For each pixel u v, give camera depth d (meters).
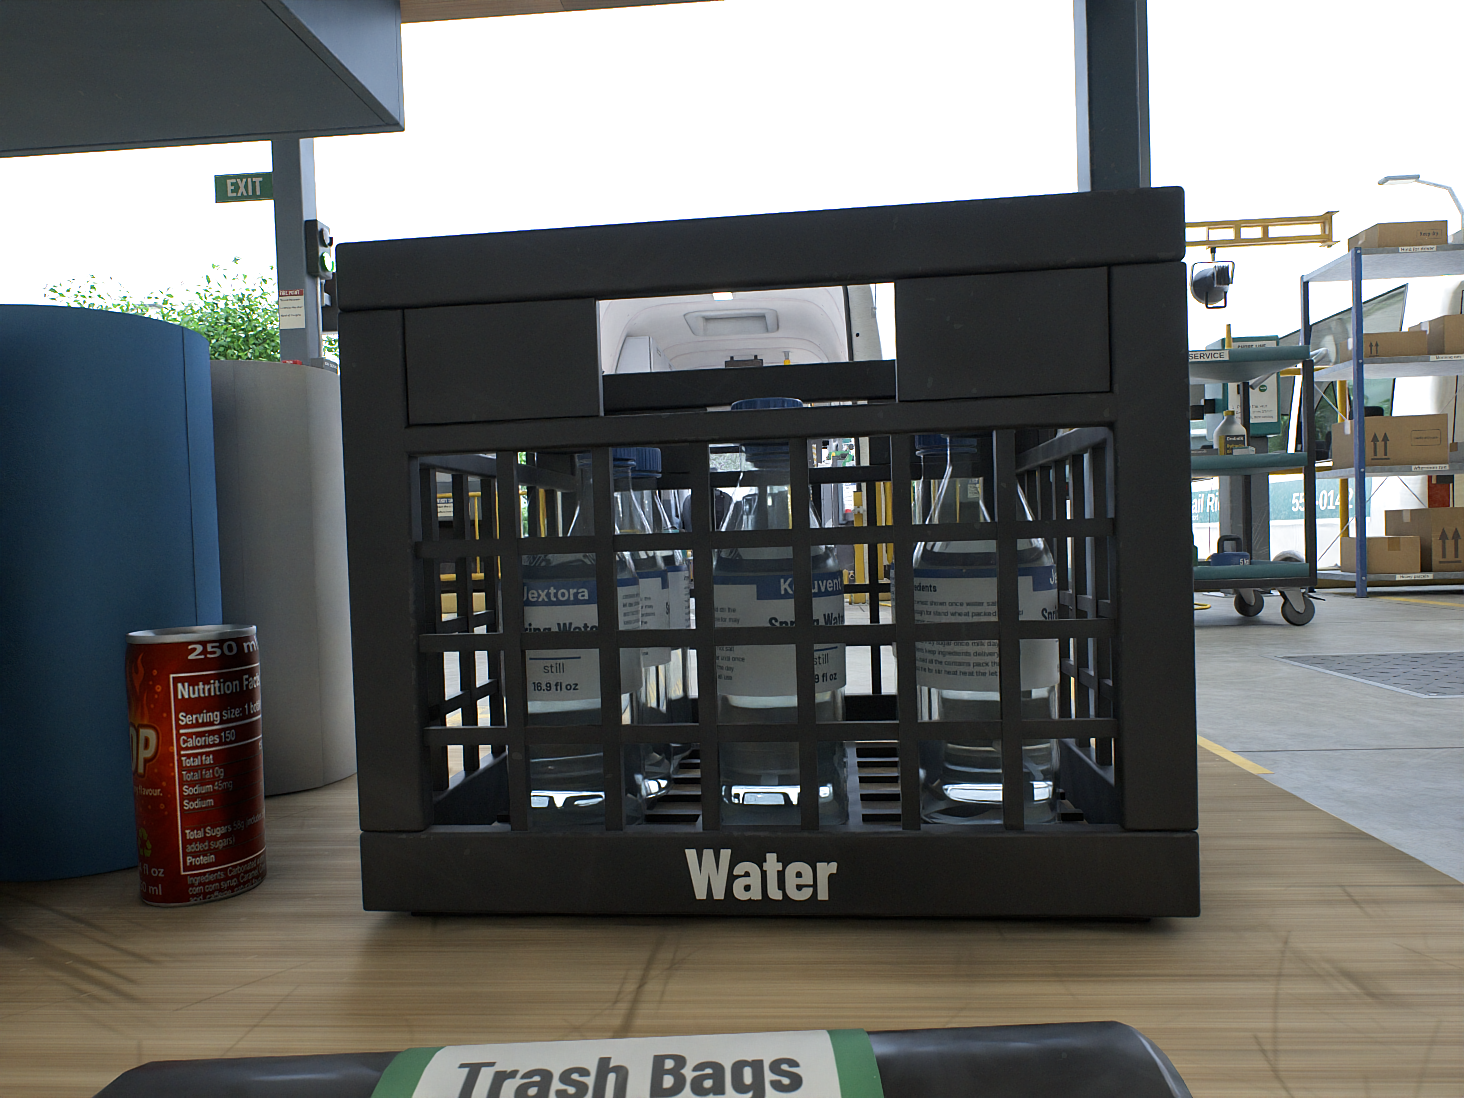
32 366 0.450
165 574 0.487
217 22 0.634
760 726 0.370
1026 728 0.360
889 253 0.356
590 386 0.371
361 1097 0.167
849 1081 0.166
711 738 0.372
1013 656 0.359
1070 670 0.509
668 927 0.378
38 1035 0.308
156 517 0.483
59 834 0.457
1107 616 0.436
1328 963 0.328
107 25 0.633
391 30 0.783
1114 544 0.354
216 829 0.421
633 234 0.366
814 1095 0.164
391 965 0.351
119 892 0.438
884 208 0.356
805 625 0.366
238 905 0.417
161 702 0.412
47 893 0.440
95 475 0.462
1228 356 3.016
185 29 0.641
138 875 0.461
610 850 0.374
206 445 0.524
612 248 0.367
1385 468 4.037
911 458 0.673
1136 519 0.350
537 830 0.380
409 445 0.378
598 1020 0.306
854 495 4.690
